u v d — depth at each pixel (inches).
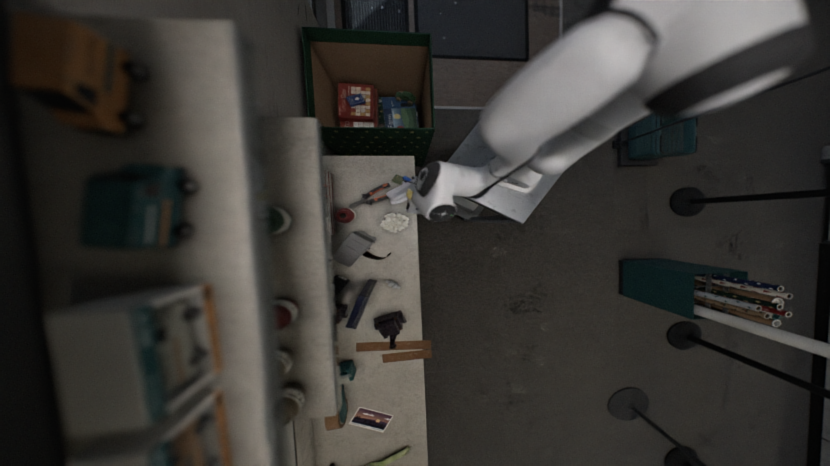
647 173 73.92
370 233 33.39
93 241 7.77
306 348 19.51
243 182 10.05
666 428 79.90
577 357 75.17
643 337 77.07
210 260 10.05
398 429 35.41
